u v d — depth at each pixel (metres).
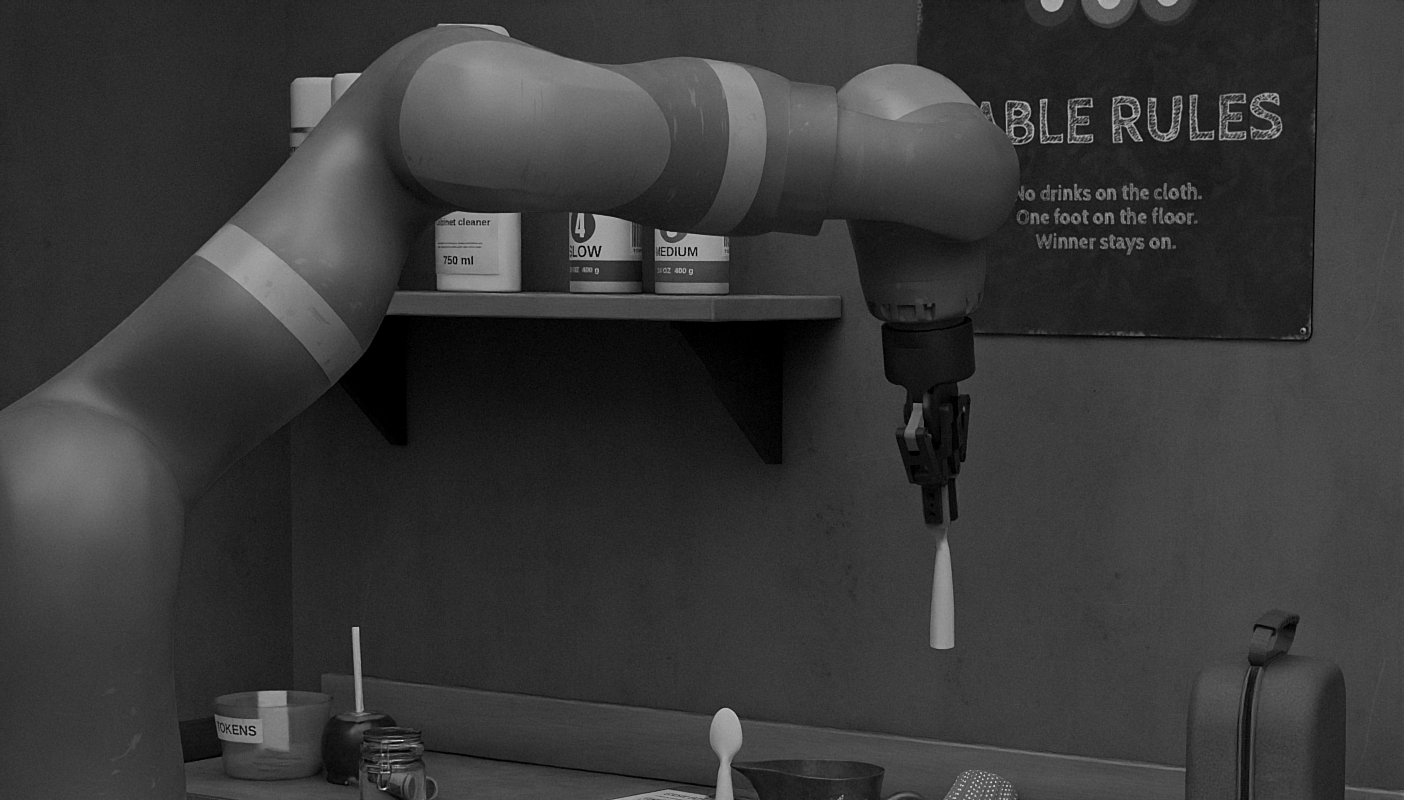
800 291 2.877
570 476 3.053
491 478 3.112
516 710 3.090
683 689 2.993
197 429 2.183
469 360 3.116
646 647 3.015
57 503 2.051
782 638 2.921
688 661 2.987
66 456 2.070
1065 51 2.692
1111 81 2.669
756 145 2.307
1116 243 2.679
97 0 3.010
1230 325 2.622
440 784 2.964
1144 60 2.649
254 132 3.196
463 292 2.938
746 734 2.928
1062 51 2.694
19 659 2.061
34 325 2.969
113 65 3.032
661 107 2.245
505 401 3.093
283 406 2.176
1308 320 2.581
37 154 2.960
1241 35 2.595
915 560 2.828
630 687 3.031
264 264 2.142
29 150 2.951
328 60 3.193
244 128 3.184
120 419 2.150
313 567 3.263
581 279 2.859
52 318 2.987
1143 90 2.652
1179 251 2.644
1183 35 2.626
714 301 2.682
